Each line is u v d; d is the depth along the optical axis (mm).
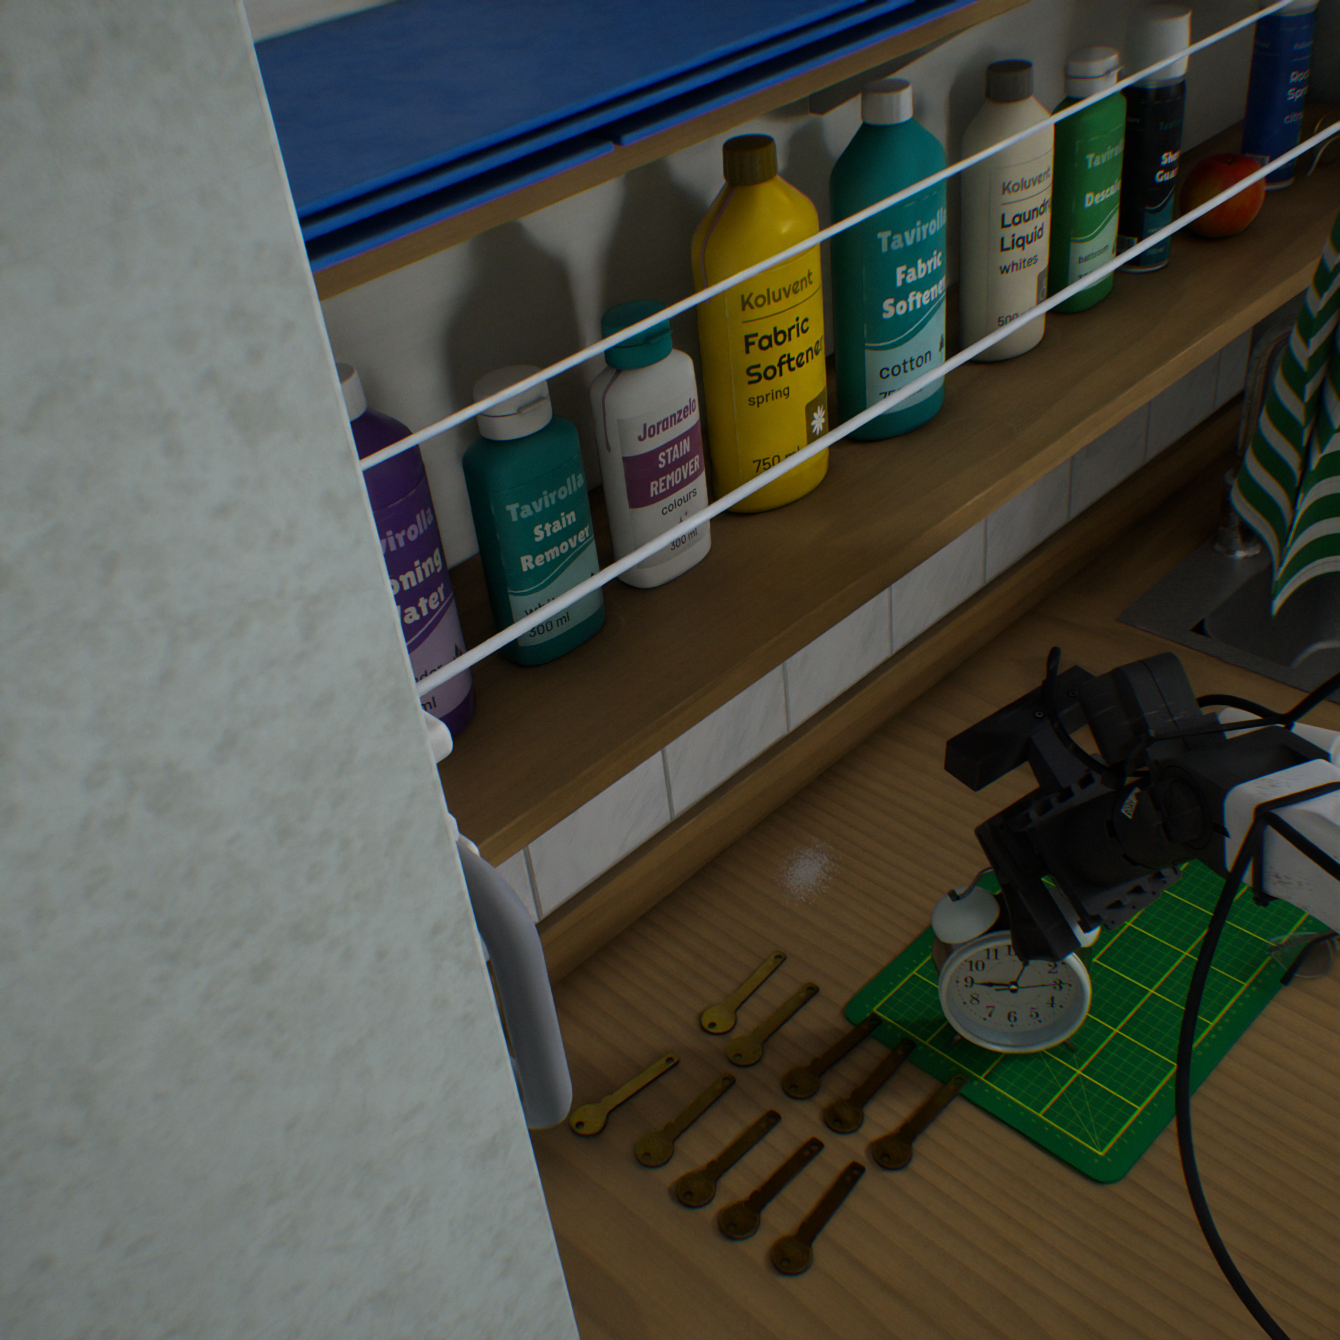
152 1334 226
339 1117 238
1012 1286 969
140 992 201
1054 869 970
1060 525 1583
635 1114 1109
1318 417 713
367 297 877
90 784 184
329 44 740
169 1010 205
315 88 674
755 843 1331
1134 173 1216
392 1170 252
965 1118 1076
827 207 1139
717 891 1287
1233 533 1596
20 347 159
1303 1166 1017
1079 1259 979
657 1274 1002
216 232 170
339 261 559
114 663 180
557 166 615
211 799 198
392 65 694
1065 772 975
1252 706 880
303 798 209
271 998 218
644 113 658
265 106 169
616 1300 990
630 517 914
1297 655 1752
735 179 900
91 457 169
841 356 1041
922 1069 1114
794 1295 980
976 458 1038
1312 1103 1056
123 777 187
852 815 1347
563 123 616
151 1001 203
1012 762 974
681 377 890
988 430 1069
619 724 838
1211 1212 997
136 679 183
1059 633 1536
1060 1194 1019
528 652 883
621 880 1233
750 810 1333
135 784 188
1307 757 804
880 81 973
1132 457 1645
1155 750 874
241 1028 216
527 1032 319
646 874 1255
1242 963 1161
